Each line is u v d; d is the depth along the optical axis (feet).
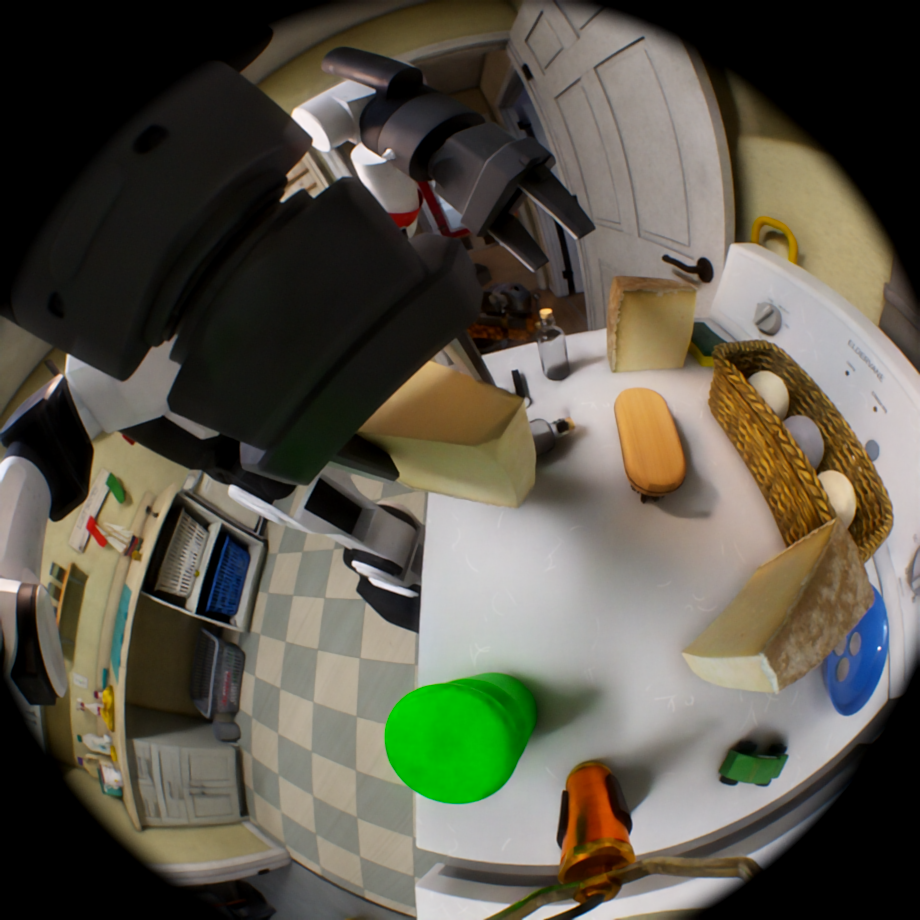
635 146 0.850
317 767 2.652
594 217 2.370
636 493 0.789
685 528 0.662
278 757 2.823
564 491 0.895
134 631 2.756
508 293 5.049
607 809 0.205
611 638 0.598
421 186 12.804
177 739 1.872
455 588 0.847
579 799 0.270
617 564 0.702
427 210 7.475
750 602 0.363
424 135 0.314
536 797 0.396
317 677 3.700
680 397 0.901
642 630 0.574
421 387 0.455
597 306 3.840
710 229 0.851
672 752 0.337
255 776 2.536
